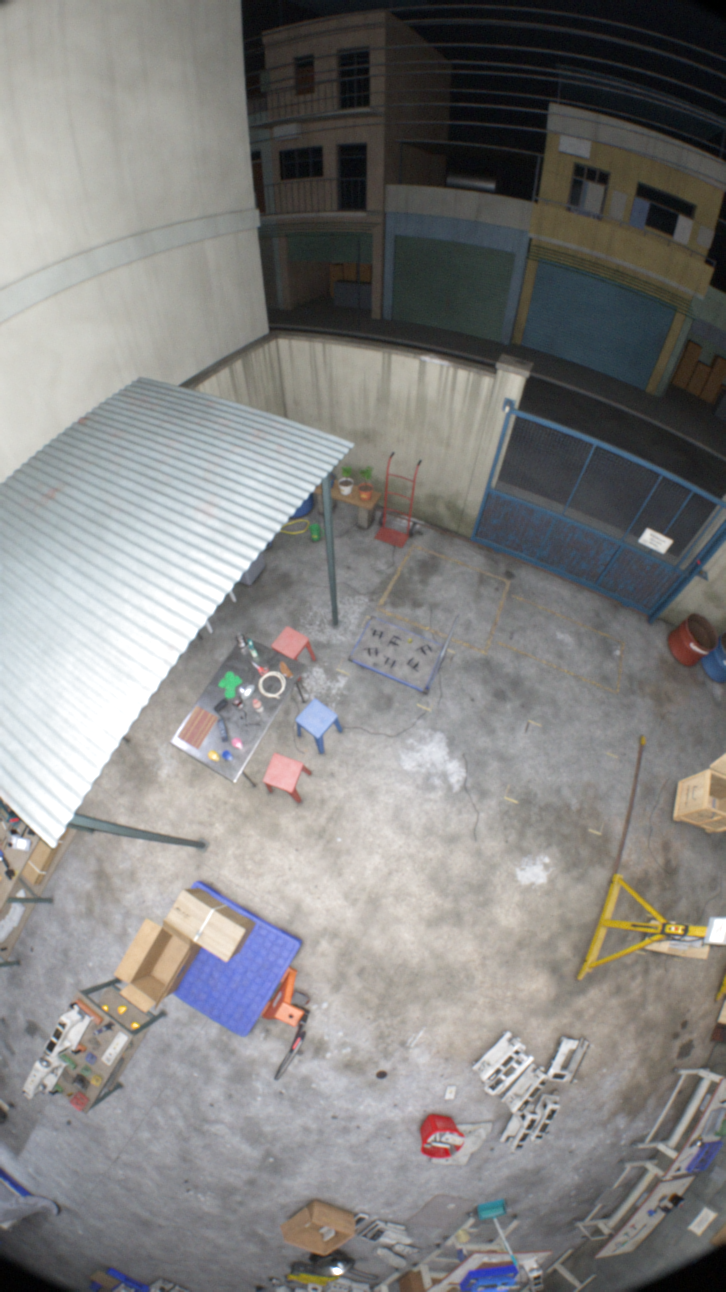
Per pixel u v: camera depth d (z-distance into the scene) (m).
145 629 1.853
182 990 2.548
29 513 2.100
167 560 2.054
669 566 3.982
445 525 5.491
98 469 2.329
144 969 2.451
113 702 1.668
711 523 3.464
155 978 2.565
